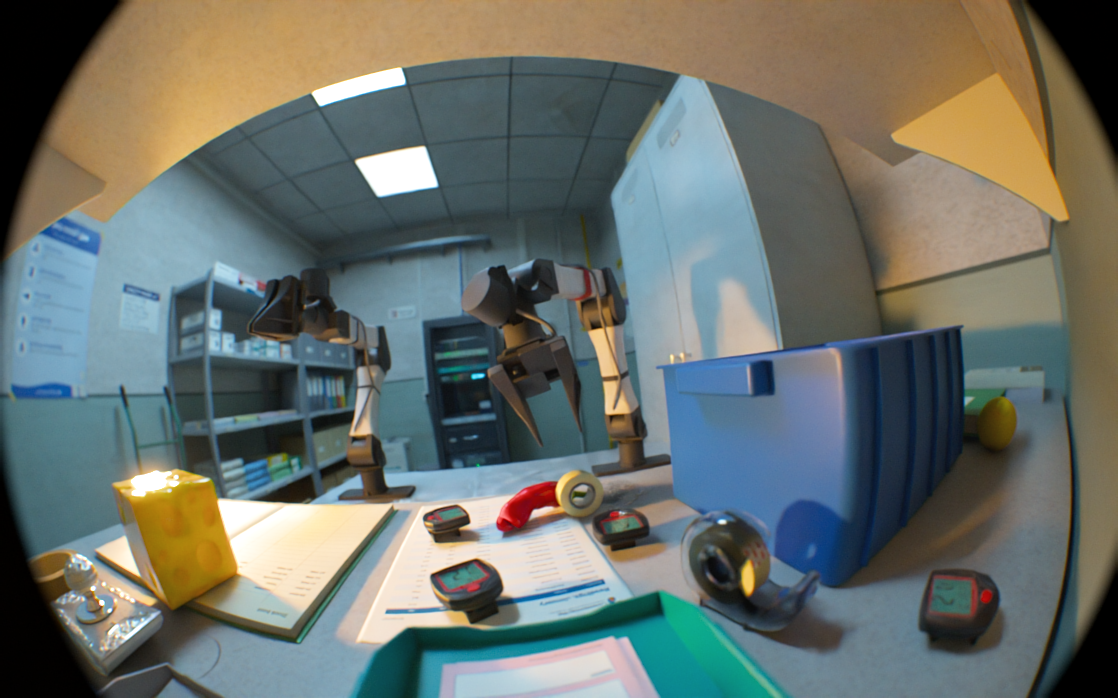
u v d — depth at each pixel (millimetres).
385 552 284
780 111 689
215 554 141
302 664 102
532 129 1947
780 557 197
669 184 961
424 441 3073
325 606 171
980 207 304
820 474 168
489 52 169
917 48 79
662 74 1461
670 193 967
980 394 272
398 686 102
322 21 90
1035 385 178
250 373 1731
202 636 74
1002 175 88
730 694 89
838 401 155
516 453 3237
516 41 163
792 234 644
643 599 176
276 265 2078
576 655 142
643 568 240
